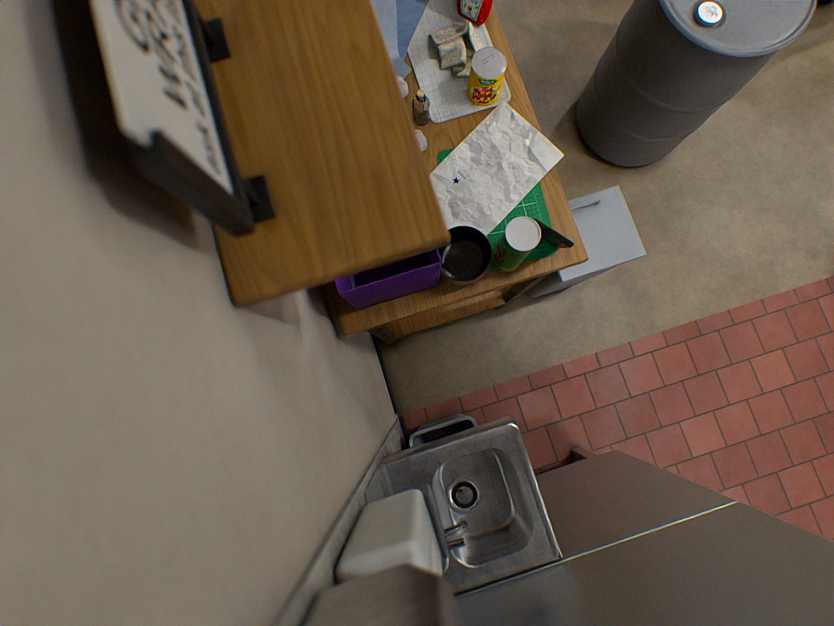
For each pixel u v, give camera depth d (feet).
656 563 2.674
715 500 3.200
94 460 0.726
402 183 1.540
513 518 3.440
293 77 1.598
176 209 1.308
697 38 4.104
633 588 2.509
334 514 1.896
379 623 1.060
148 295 1.027
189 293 1.226
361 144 1.561
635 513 3.390
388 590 1.212
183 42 1.304
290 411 1.748
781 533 2.578
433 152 3.369
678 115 5.053
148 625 0.731
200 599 0.878
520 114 3.410
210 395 1.166
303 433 1.822
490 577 3.022
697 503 3.240
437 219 1.521
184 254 1.269
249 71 1.602
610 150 6.111
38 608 0.566
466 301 5.455
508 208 3.290
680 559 2.638
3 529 0.554
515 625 2.515
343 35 1.621
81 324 0.791
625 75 5.006
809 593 2.066
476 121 3.403
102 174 0.995
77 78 1.015
